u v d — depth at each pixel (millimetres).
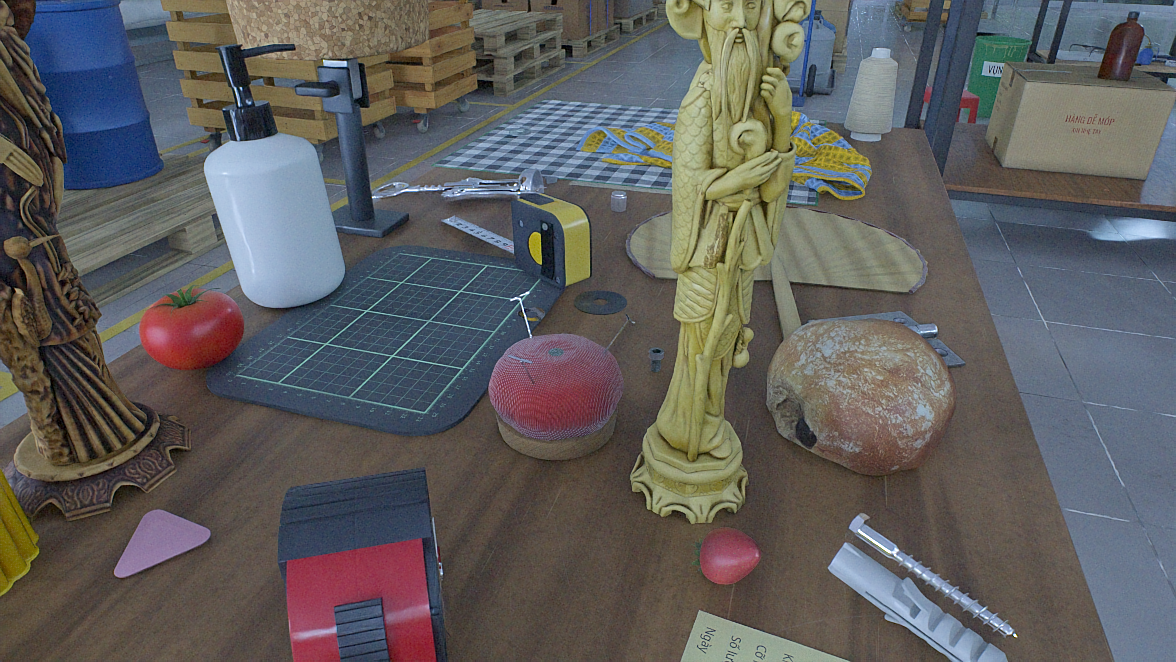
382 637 227
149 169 2789
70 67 2478
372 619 226
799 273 595
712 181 282
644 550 337
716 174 280
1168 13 9769
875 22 8372
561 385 375
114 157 2661
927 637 286
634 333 513
